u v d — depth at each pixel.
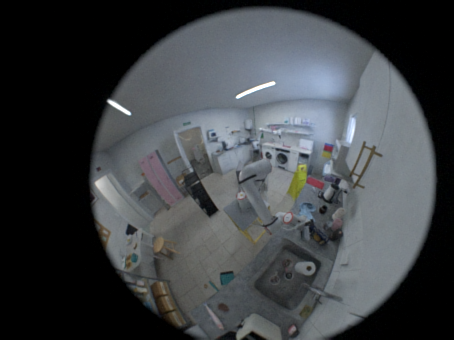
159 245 0.597
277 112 2.639
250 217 0.846
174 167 1.937
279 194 2.231
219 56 0.272
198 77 0.483
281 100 2.239
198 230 1.389
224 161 2.939
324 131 2.041
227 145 2.930
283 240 0.601
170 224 1.348
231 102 2.052
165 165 1.635
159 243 0.624
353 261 0.207
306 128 2.365
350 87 0.513
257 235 1.395
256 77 0.834
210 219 1.649
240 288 0.294
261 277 0.449
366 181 0.174
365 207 0.143
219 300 0.189
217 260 0.964
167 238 1.031
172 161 1.819
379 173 0.113
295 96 1.715
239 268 0.898
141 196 1.014
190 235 1.258
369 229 0.093
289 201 2.014
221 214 1.778
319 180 1.218
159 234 1.024
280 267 0.515
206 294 0.429
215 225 1.538
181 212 1.715
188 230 1.342
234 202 1.019
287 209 1.832
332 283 0.207
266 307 0.178
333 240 0.486
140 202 1.017
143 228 0.908
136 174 0.887
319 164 2.705
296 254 0.585
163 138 1.363
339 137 1.817
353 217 0.469
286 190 2.335
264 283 0.402
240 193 0.856
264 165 0.547
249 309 0.163
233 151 3.091
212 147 2.846
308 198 0.954
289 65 0.502
